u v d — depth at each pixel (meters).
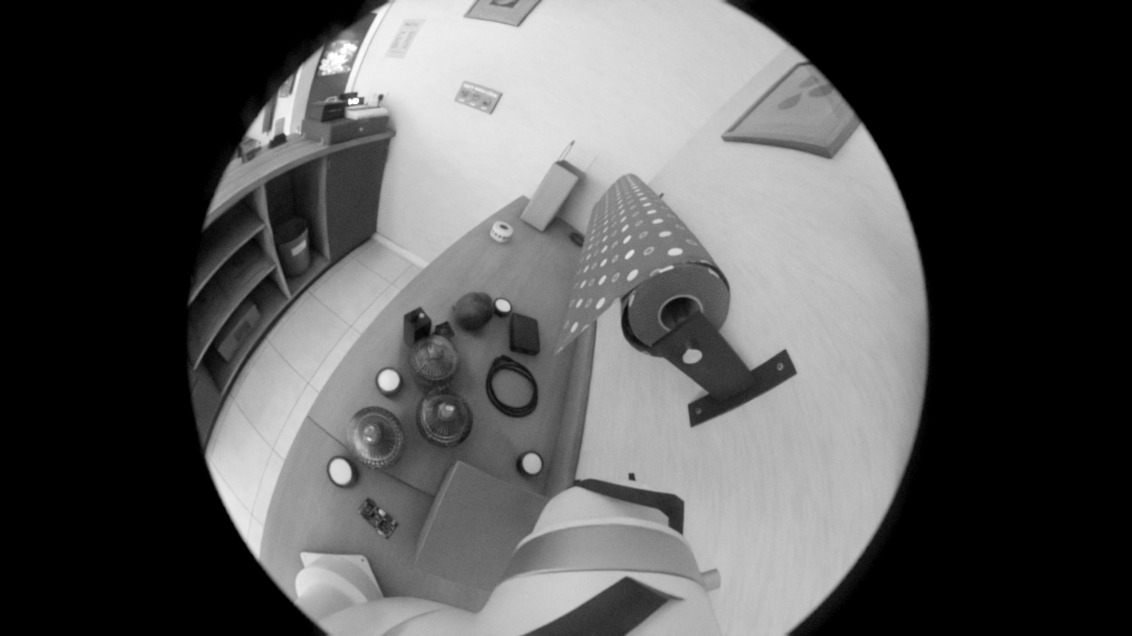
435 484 0.297
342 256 1.142
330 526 0.149
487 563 0.185
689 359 0.160
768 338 0.190
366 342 0.343
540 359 0.563
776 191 0.220
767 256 0.223
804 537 0.057
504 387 0.471
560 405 0.523
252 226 0.285
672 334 0.163
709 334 0.154
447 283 0.525
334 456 0.208
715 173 0.418
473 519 0.213
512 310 0.598
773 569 0.060
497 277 0.632
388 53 0.349
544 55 0.514
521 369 0.518
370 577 0.135
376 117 0.589
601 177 0.947
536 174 0.989
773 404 0.155
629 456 0.299
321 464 0.195
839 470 0.062
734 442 0.176
